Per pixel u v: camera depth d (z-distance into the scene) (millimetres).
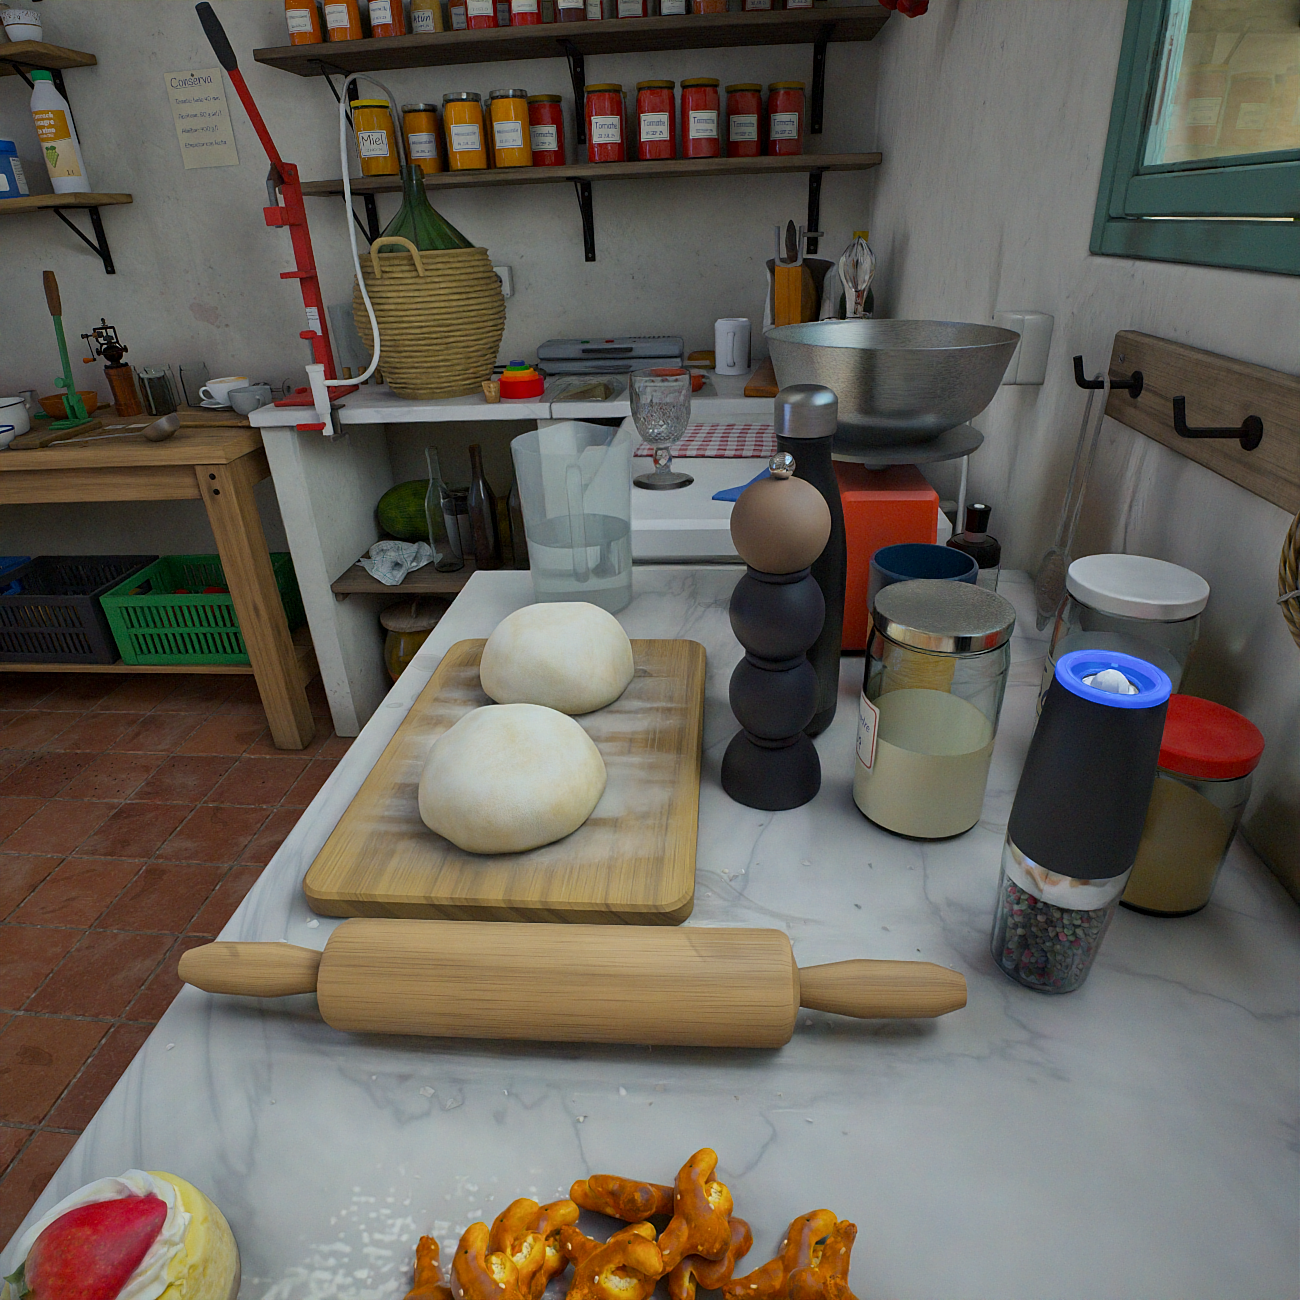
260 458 1965
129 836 1841
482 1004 387
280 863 538
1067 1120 364
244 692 2417
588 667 632
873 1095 380
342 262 2101
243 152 1995
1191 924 461
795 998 384
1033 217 916
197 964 415
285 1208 342
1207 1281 302
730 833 550
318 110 1940
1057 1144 354
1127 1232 320
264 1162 360
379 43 1665
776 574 505
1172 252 625
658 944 395
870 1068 392
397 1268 320
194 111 1956
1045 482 886
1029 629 797
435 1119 377
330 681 2095
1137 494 683
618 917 470
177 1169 357
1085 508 785
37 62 1838
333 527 1991
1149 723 347
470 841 495
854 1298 280
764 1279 304
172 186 2043
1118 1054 392
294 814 1896
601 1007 383
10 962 1515
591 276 2068
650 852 507
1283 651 498
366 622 2182
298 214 1734
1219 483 566
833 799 577
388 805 557
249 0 1840
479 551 2135
